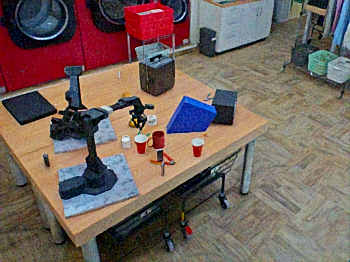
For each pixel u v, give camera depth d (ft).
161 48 17.122
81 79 9.650
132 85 9.619
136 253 7.958
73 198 5.932
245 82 15.873
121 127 7.900
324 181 10.622
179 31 17.534
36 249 7.818
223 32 17.547
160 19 14.207
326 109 14.420
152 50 15.685
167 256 7.963
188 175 7.032
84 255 6.082
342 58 16.191
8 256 7.615
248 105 14.126
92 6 13.414
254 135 8.422
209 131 8.075
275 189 10.135
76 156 6.931
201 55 18.078
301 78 16.777
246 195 9.826
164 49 15.638
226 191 9.889
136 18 13.689
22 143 7.121
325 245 8.614
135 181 6.488
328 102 14.954
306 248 8.488
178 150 7.380
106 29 14.220
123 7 15.523
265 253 8.264
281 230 8.887
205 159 7.253
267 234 8.741
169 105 8.896
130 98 6.482
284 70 17.400
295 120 13.469
